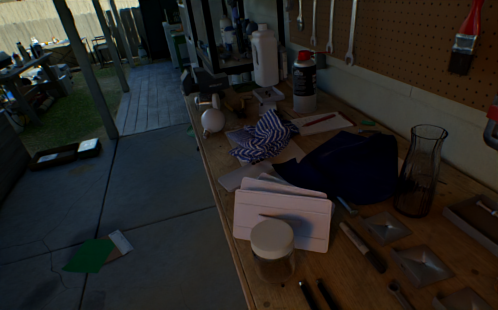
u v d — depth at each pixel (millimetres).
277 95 1408
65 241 1978
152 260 1765
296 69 1122
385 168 815
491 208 644
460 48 611
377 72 960
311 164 848
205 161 954
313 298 513
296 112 1220
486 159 733
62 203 2361
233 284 1570
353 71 1180
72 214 2225
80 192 2472
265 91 1423
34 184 2661
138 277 1668
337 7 1079
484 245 564
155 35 6584
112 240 1936
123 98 4631
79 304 1555
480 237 568
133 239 1933
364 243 605
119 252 1840
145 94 4688
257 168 865
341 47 1122
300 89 1157
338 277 544
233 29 2019
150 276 1666
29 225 2163
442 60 716
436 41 718
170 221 2049
